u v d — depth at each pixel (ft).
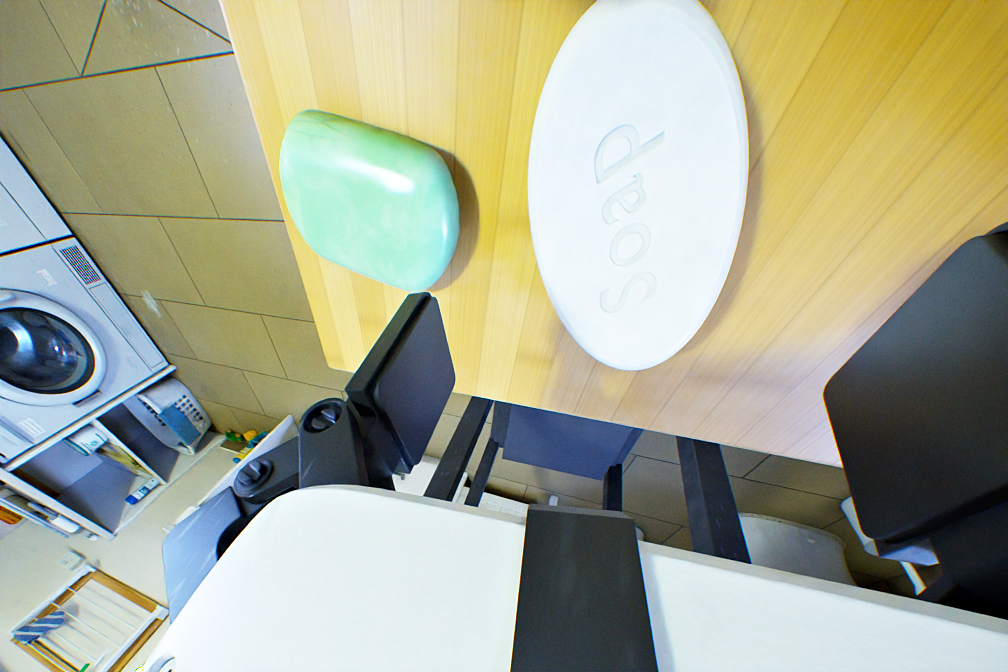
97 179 3.545
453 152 0.378
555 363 0.518
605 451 2.404
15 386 4.081
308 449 0.205
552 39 0.295
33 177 3.874
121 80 2.724
